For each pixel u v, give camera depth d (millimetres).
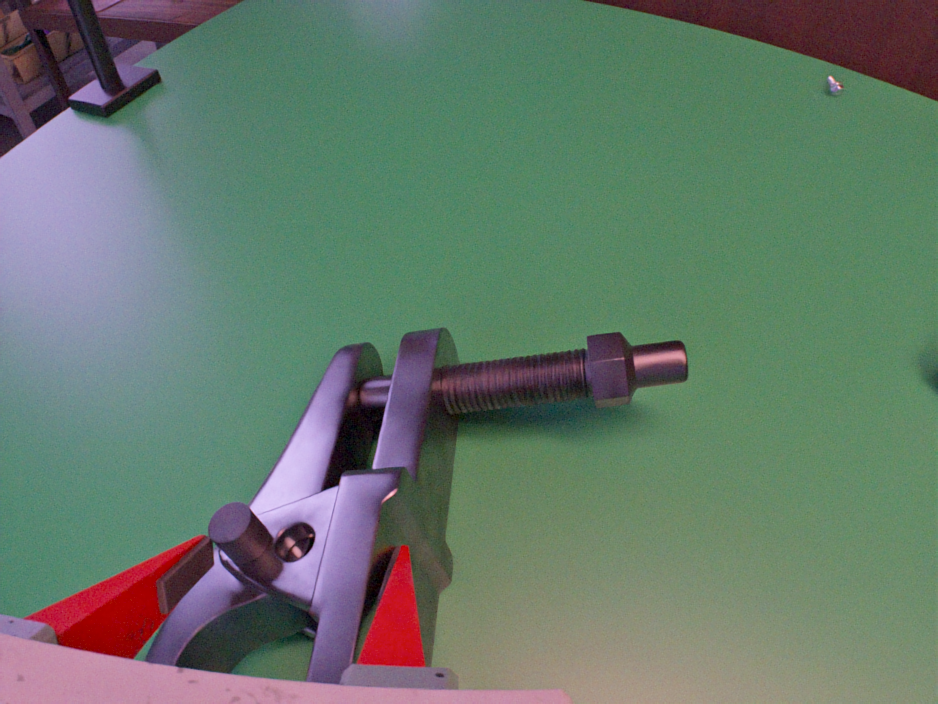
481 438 238
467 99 397
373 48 458
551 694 74
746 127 366
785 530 206
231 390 259
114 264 317
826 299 273
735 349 258
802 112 379
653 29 462
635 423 238
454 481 227
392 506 165
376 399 223
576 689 179
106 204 354
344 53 456
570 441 235
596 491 222
